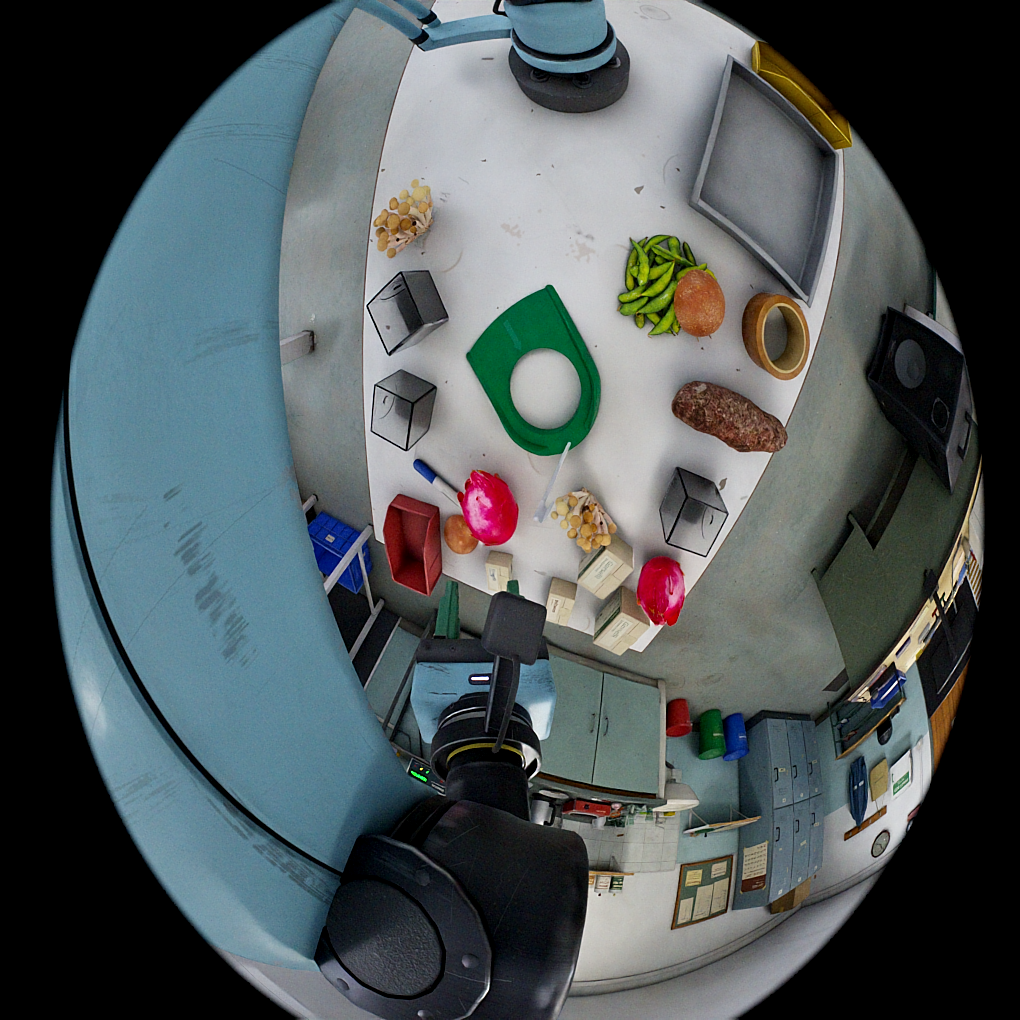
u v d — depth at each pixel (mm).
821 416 786
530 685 176
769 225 187
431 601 2173
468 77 170
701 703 2061
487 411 468
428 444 530
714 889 1068
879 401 523
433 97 194
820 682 1588
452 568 691
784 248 193
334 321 1198
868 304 384
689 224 243
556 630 1948
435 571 654
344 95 447
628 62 101
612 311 341
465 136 238
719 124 129
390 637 2296
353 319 1178
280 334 1292
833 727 1576
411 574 677
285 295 1145
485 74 166
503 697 135
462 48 128
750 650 1599
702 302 254
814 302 210
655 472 442
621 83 130
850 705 1430
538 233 309
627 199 253
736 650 1632
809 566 1147
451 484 564
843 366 621
